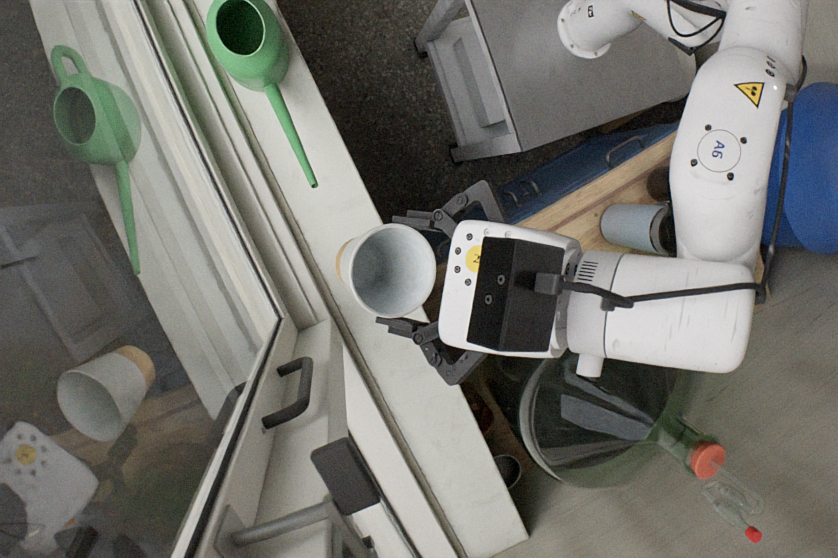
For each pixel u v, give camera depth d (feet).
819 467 1.859
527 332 1.041
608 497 2.596
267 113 2.685
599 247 3.356
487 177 5.799
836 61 3.287
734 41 1.244
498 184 5.797
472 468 2.635
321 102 2.687
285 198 2.677
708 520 1.973
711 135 1.001
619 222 3.056
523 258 1.040
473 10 3.566
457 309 1.399
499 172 5.801
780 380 2.514
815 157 2.716
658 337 1.025
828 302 2.806
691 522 2.027
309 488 1.072
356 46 5.835
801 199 2.878
